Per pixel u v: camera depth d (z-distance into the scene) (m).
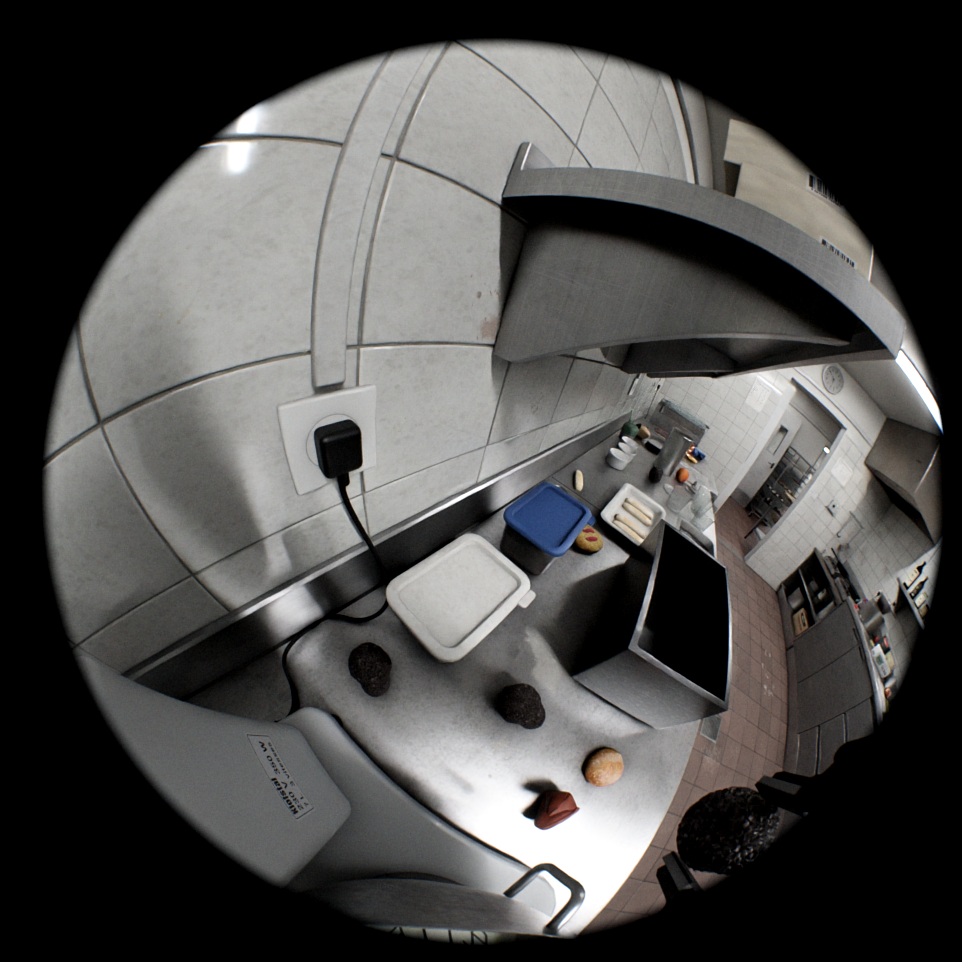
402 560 0.370
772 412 1.573
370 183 0.072
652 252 0.130
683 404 2.249
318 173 0.052
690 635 0.341
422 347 0.209
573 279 0.185
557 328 0.218
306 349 0.133
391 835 0.090
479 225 0.154
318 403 0.158
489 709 0.256
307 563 0.239
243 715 0.140
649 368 0.651
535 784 0.182
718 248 0.093
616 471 0.846
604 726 0.250
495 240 0.176
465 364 0.262
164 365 0.056
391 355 0.191
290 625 0.238
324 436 0.159
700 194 0.058
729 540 2.478
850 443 0.924
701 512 0.811
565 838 0.117
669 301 0.144
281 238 0.070
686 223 0.097
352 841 0.070
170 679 0.087
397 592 0.271
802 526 1.562
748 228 0.052
